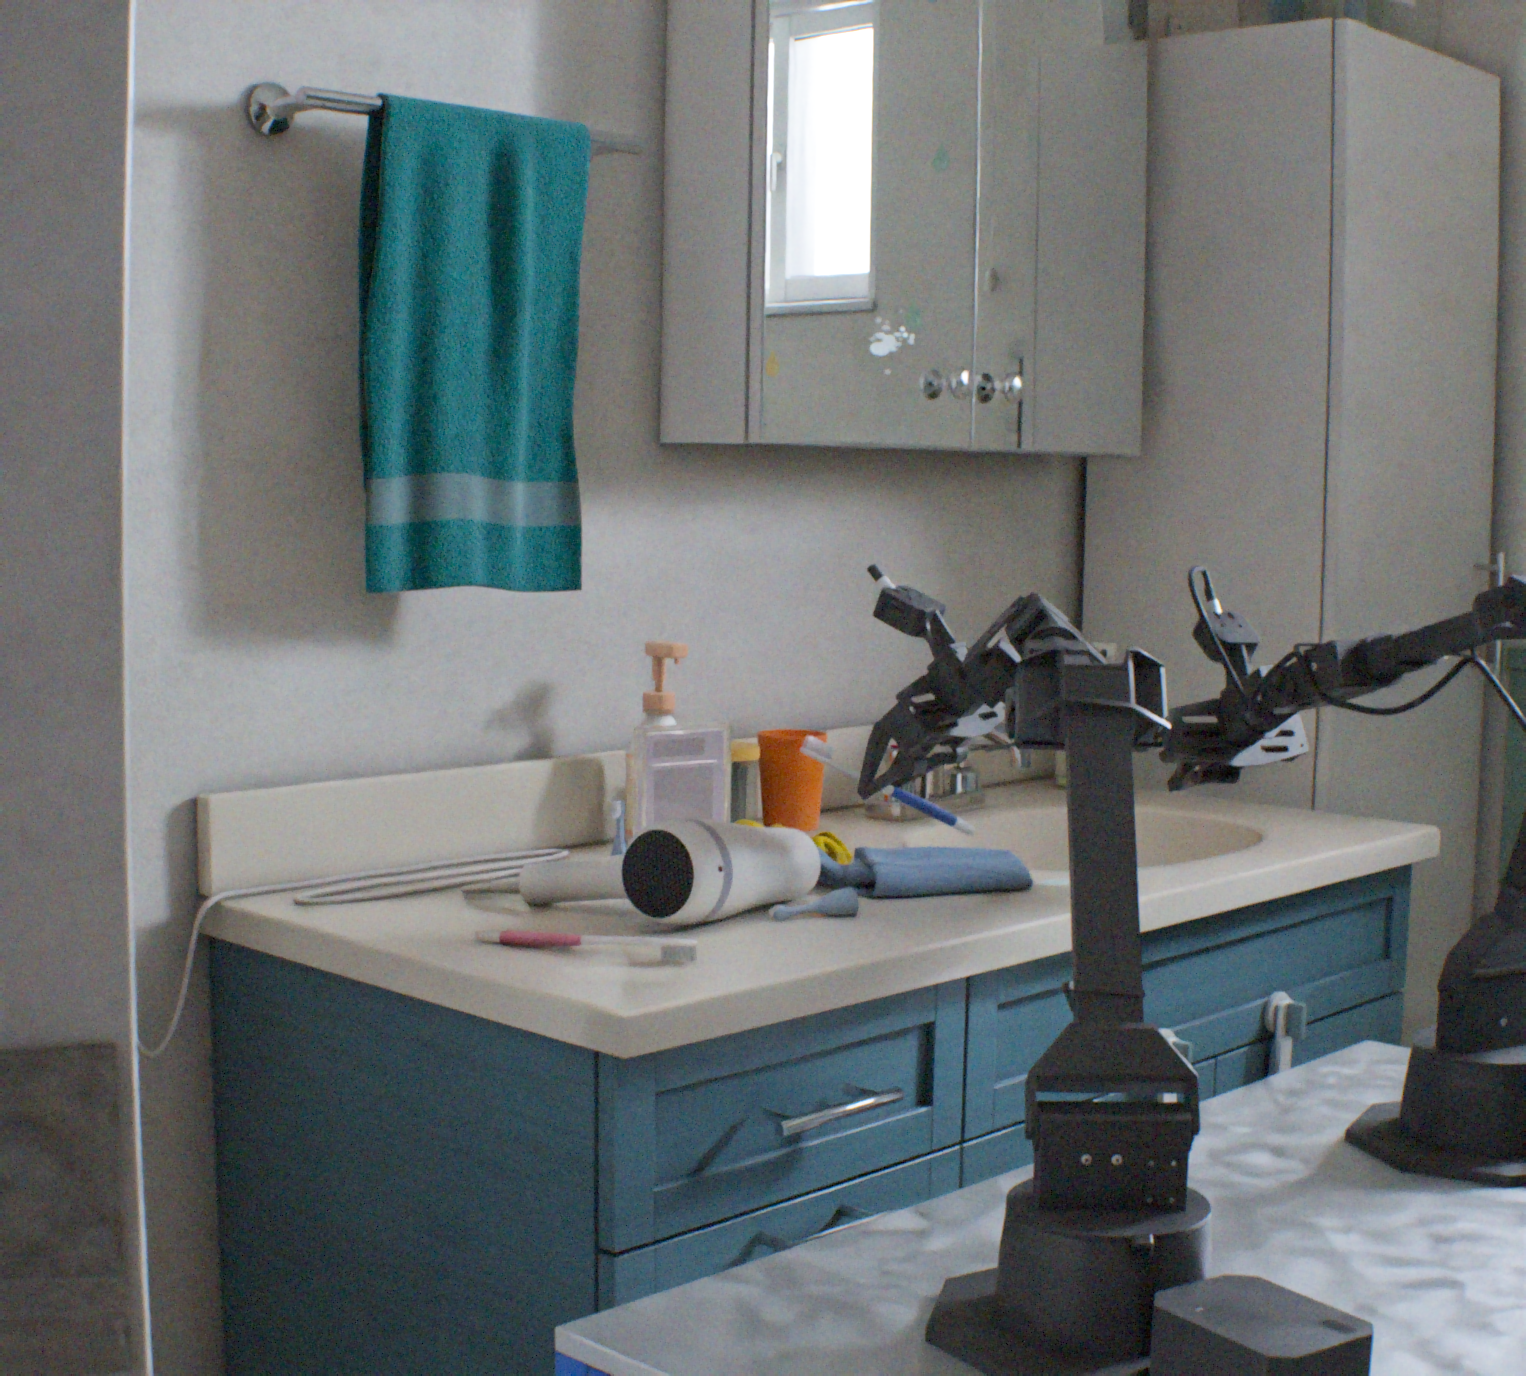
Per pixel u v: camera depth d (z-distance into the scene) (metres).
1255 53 2.527
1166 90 2.618
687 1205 1.595
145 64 1.766
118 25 0.510
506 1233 1.626
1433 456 2.666
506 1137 1.617
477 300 1.929
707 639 2.306
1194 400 2.625
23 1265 0.529
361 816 1.974
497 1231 1.633
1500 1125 1.602
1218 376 2.599
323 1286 1.805
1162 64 2.619
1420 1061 1.653
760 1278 1.383
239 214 1.848
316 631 1.948
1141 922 1.952
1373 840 2.276
